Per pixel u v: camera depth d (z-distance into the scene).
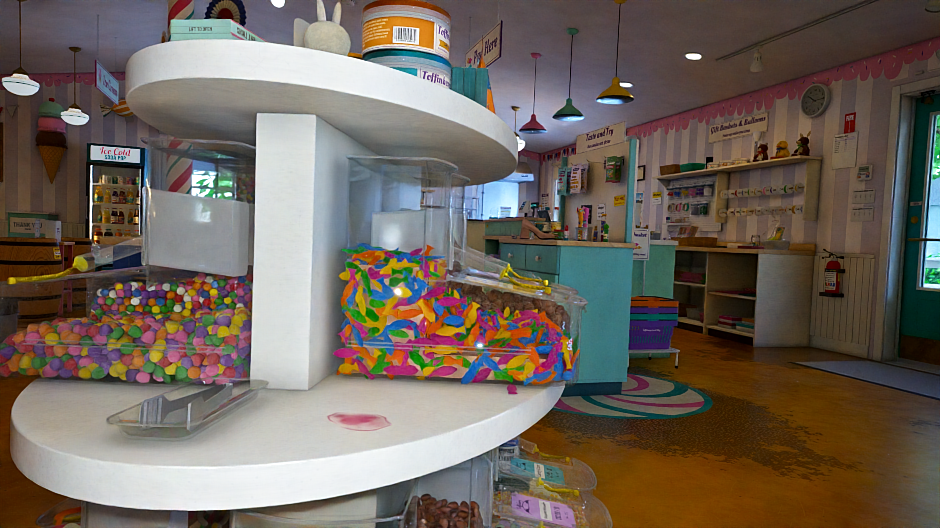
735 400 3.682
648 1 5.167
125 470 0.576
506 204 11.733
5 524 1.859
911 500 2.308
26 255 5.507
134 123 9.812
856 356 5.485
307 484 0.600
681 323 6.822
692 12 5.218
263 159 0.851
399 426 0.714
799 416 3.392
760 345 5.769
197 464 0.579
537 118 9.421
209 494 0.576
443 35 0.943
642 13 5.396
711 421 3.210
